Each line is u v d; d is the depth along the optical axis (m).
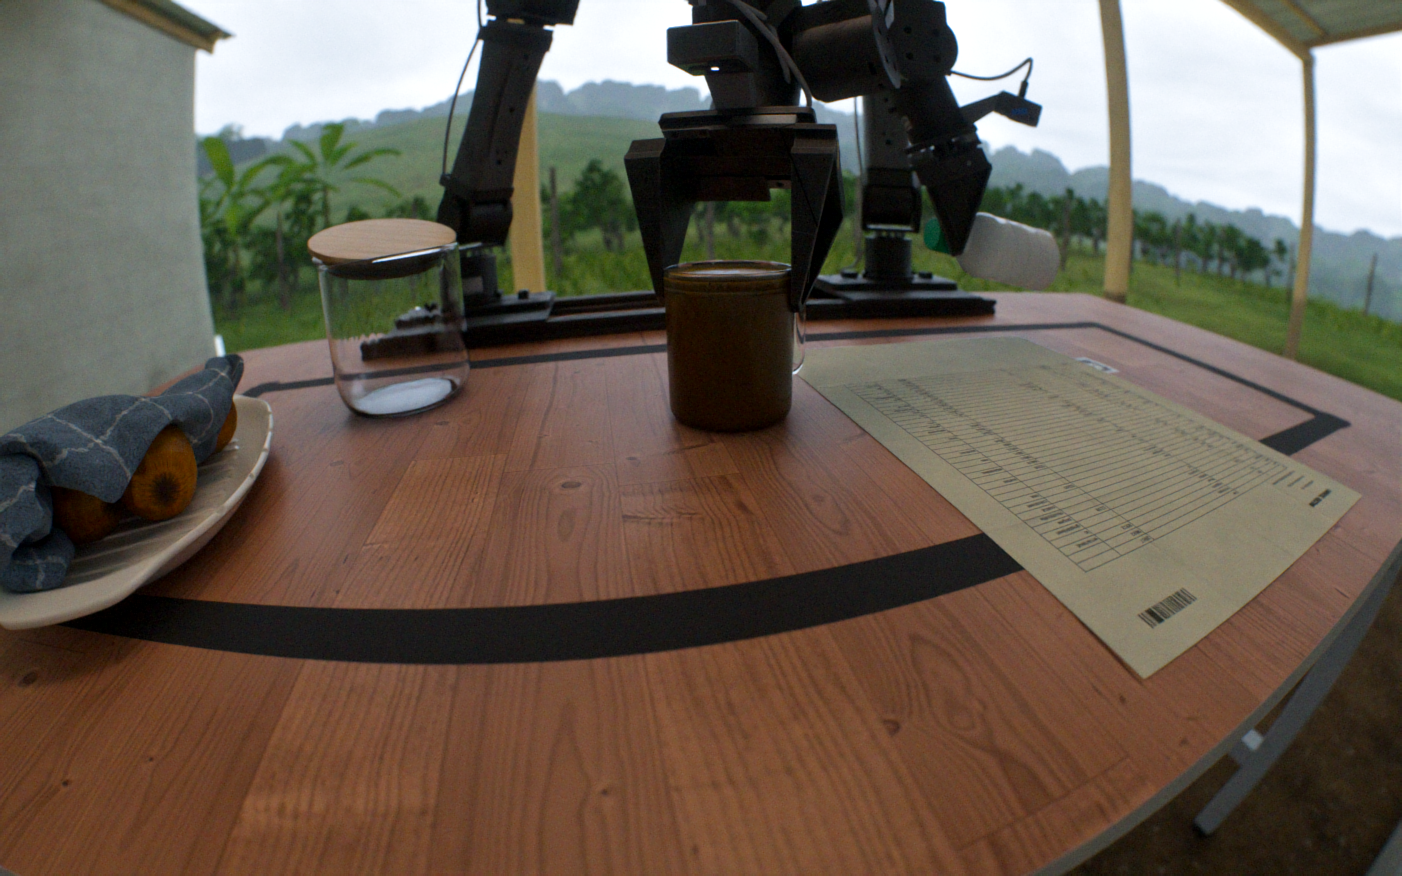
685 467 0.304
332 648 0.160
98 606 0.118
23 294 1.167
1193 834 0.487
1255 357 0.493
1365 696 0.530
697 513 0.259
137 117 1.753
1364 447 0.235
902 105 0.454
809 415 0.370
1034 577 0.192
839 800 0.115
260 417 0.333
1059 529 0.219
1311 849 0.341
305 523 0.240
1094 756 0.108
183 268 2.385
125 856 0.060
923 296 0.654
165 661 0.131
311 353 0.615
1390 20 1.174
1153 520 0.212
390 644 0.167
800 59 0.333
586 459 0.316
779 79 0.348
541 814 0.111
